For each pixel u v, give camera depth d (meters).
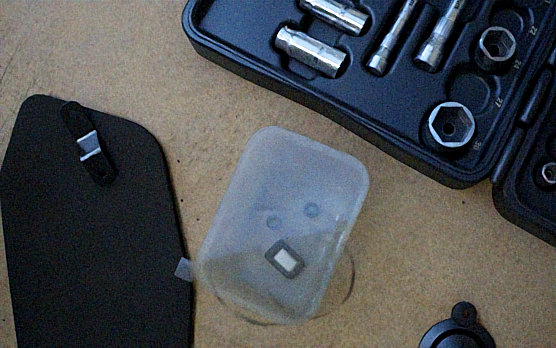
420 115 0.582
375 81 0.590
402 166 0.609
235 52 0.588
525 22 0.600
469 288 0.588
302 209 0.611
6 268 0.626
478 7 0.607
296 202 0.613
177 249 0.602
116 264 0.604
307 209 0.611
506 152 0.552
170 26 0.648
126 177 0.616
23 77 0.653
